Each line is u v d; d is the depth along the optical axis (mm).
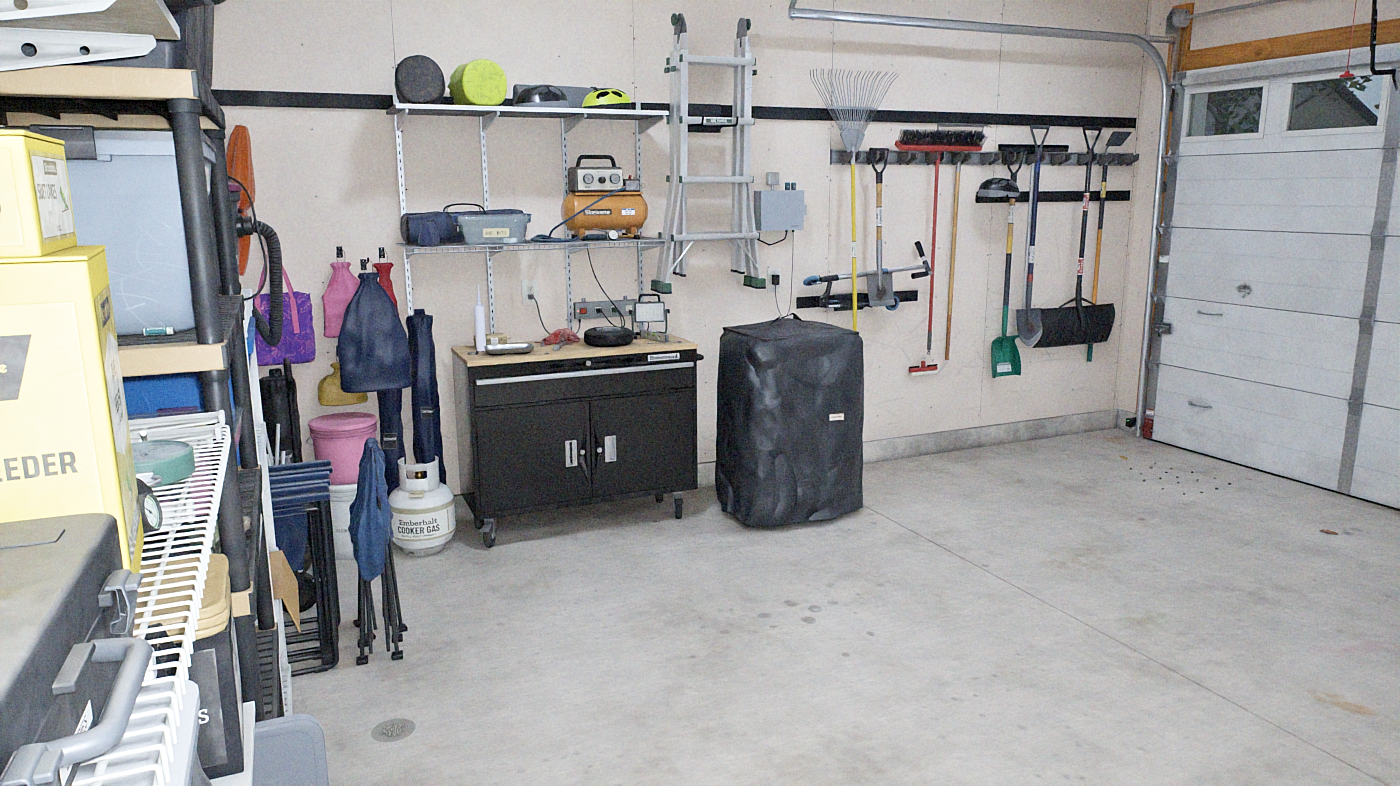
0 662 533
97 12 1210
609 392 4736
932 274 5924
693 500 5367
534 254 4986
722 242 5405
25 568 667
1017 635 3727
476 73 4305
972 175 6012
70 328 803
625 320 5257
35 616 591
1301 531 4821
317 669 3470
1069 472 5841
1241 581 4219
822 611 3950
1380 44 5034
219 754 1431
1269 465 5764
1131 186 6564
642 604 4028
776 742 3019
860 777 2837
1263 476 5734
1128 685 3348
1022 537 4766
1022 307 6329
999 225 6170
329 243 4577
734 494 4986
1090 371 6731
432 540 4527
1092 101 6289
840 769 2876
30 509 813
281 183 4446
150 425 1492
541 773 2867
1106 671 3446
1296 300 5522
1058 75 6137
